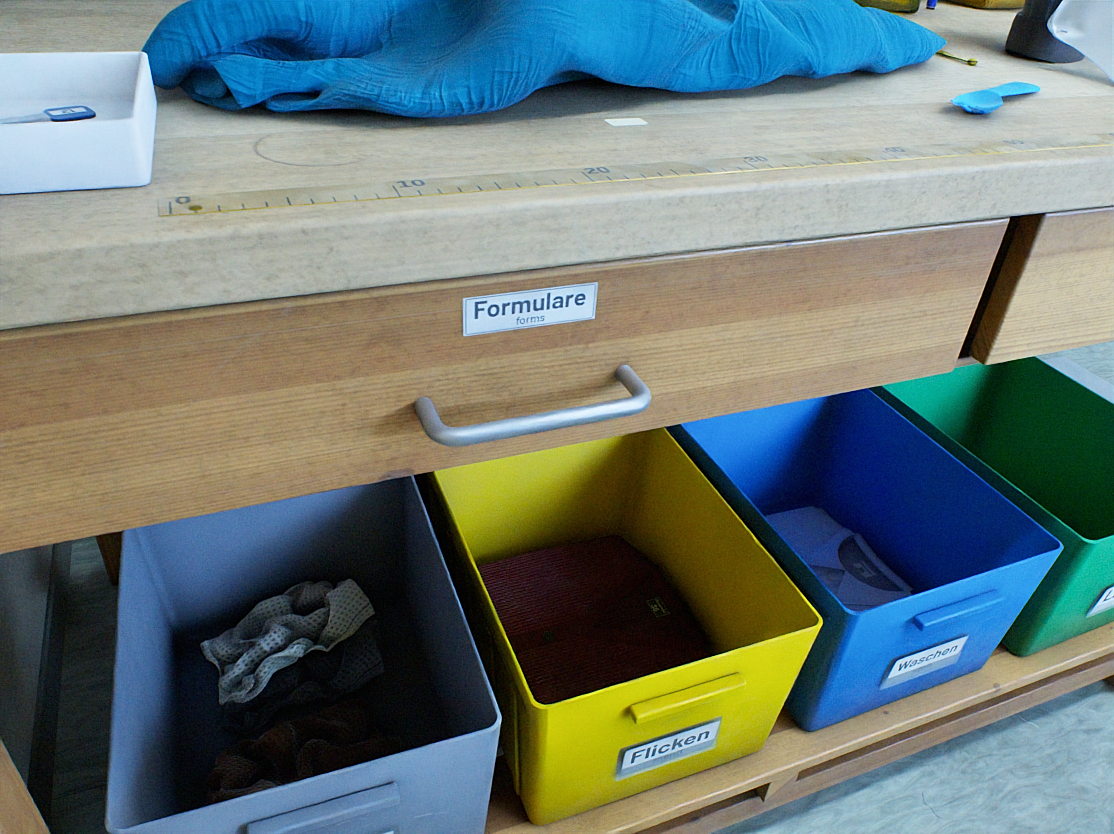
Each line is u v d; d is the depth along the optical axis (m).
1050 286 0.608
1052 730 1.255
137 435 0.403
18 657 1.066
